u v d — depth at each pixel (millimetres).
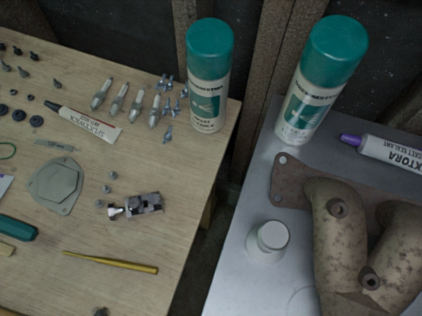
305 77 462
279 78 647
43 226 622
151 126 679
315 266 469
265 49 594
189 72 540
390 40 618
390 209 507
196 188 651
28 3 823
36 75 730
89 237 617
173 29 771
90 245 612
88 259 604
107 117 699
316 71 439
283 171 569
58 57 746
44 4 844
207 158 672
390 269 451
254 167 603
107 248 610
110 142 678
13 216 628
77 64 741
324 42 418
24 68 735
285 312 524
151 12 748
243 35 716
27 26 841
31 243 612
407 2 549
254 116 789
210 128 669
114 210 608
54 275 594
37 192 636
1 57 743
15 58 743
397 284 446
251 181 594
